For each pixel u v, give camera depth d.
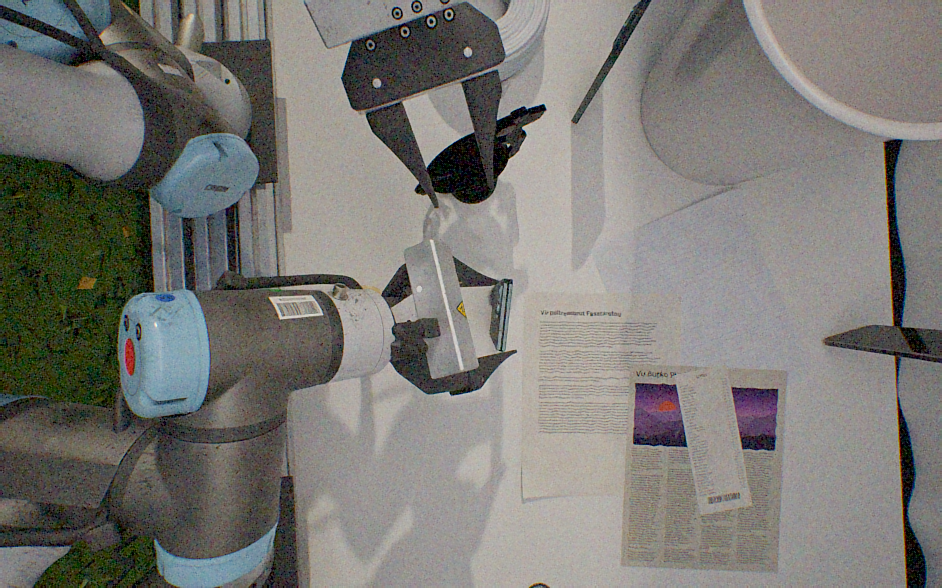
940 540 0.537
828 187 0.574
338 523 0.574
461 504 0.574
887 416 0.574
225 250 0.534
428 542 0.574
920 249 0.550
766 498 0.574
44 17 0.322
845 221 0.574
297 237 0.574
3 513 0.211
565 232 0.574
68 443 0.225
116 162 0.302
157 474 0.221
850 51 0.493
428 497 0.574
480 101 0.309
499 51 0.287
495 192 0.574
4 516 0.210
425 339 0.274
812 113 0.338
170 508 0.217
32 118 0.245
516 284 0.574
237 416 0.216
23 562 0.214
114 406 0.239
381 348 0.280
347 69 0.283
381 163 0.574
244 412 0.217
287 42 0.574
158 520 0.218
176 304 0.199
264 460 0.232
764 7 0.526
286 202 0.574
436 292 0.272
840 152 0.397
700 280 0.572
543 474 0.573
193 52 0.474
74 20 0.322
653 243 0.572
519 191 0.574
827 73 0.524
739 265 0.573
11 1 0.322
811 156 0.411
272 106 0.528
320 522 0.574
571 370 0.573
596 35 0.574
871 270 0.574
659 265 0.573
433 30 0.271
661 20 0.574
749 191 0.574
